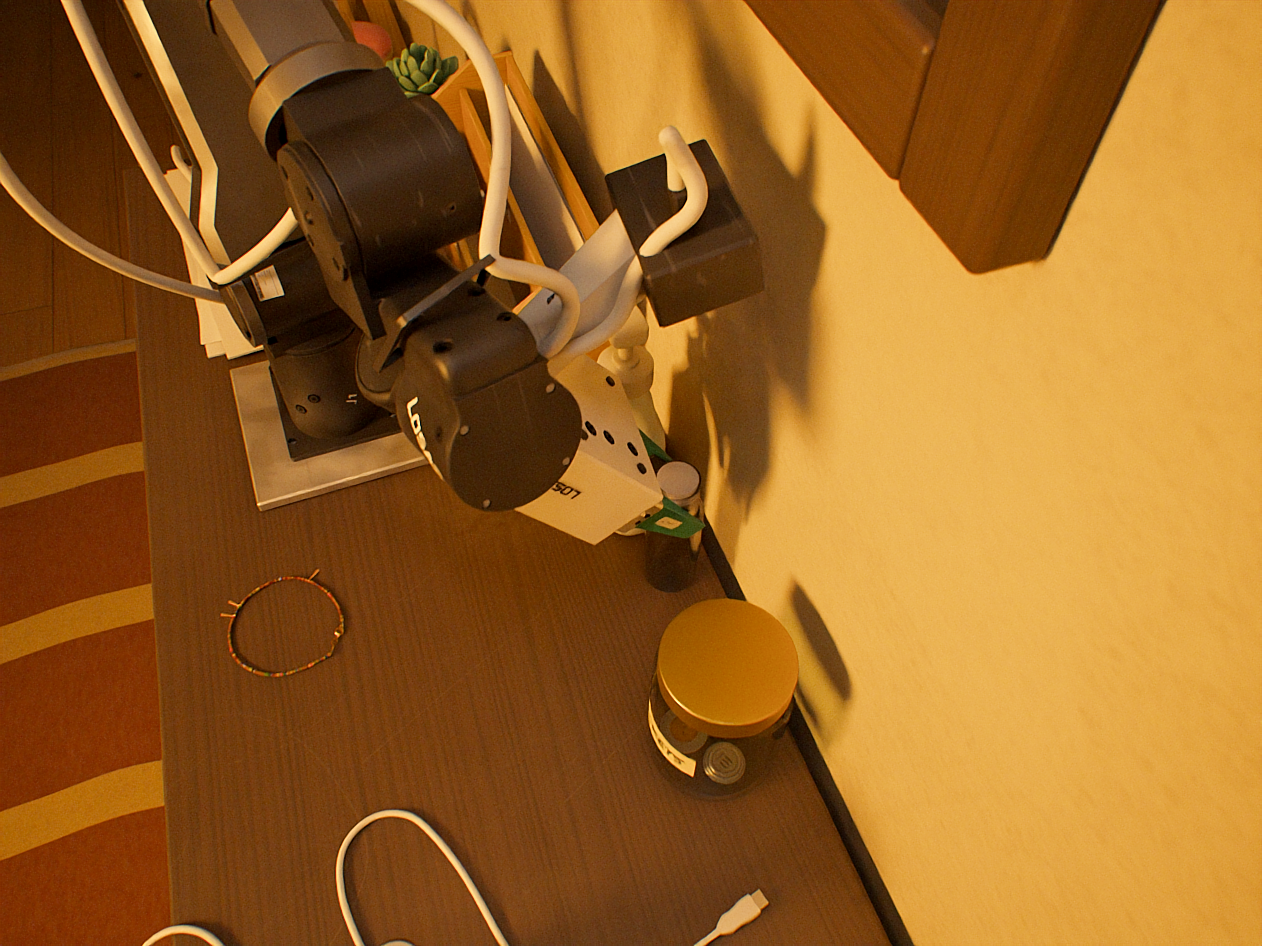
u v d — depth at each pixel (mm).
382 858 526
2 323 1902
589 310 413
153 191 872
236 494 672
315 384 642
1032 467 309
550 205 718
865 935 506
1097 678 305
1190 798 280
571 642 605
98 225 2083
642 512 495
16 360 1843
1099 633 299
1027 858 375
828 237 399
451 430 354
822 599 507
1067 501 297
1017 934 399
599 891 517
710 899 515
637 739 568
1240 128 211
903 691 442
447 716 575
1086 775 325
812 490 482
